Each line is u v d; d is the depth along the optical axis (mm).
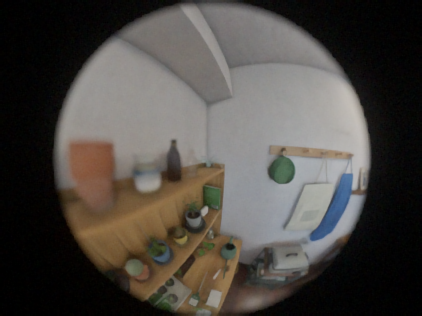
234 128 508
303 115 268
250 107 441
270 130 400
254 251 434
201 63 209
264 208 432
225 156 553
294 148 323
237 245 427
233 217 544
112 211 53
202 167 525
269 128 401
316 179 225
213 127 580
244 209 502
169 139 310
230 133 524
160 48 91
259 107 412
